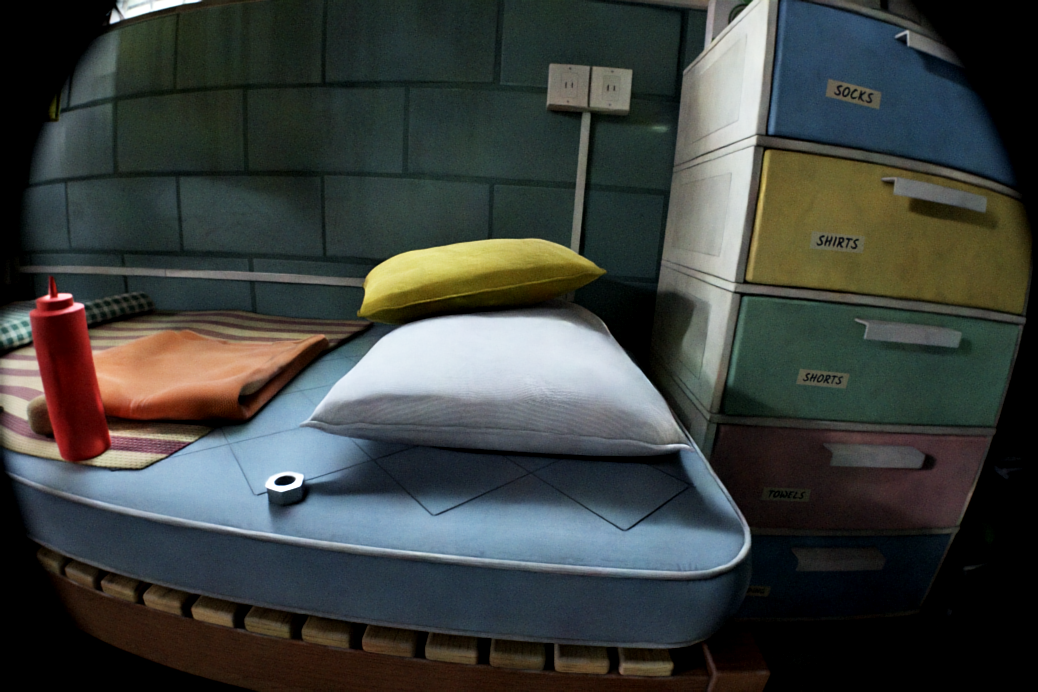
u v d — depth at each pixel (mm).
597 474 489
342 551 371
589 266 686
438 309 637
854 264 624
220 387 523
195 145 1034
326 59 973
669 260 981
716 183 729
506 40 950
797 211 609
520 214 1049
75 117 1017
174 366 644
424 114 1000
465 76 974
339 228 1075
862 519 735
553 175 1024
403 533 385
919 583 771
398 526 390
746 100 621
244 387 539
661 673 381
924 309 639
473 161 1023
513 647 392
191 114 1014
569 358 506
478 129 1004
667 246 1003
